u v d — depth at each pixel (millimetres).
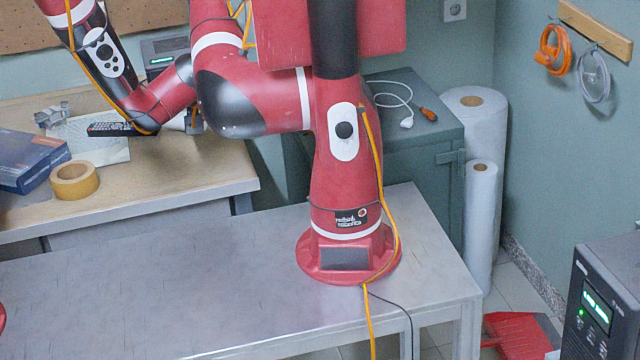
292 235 1583
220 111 1346
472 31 2555
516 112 2541
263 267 1505
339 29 1232
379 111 2310
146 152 1941
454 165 2262
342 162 1351
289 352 1368
